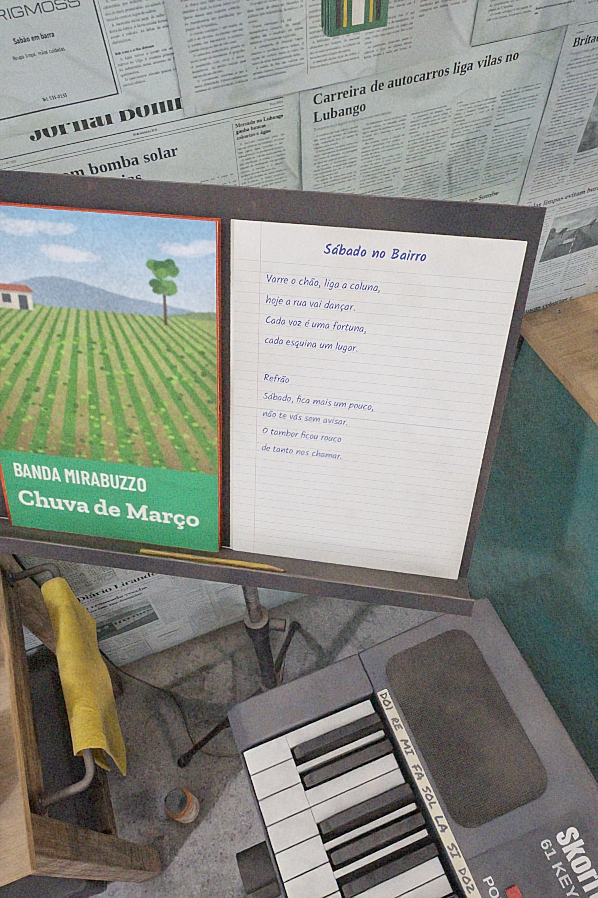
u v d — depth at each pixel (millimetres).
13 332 524
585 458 954
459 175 733
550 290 966
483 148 717
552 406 992
